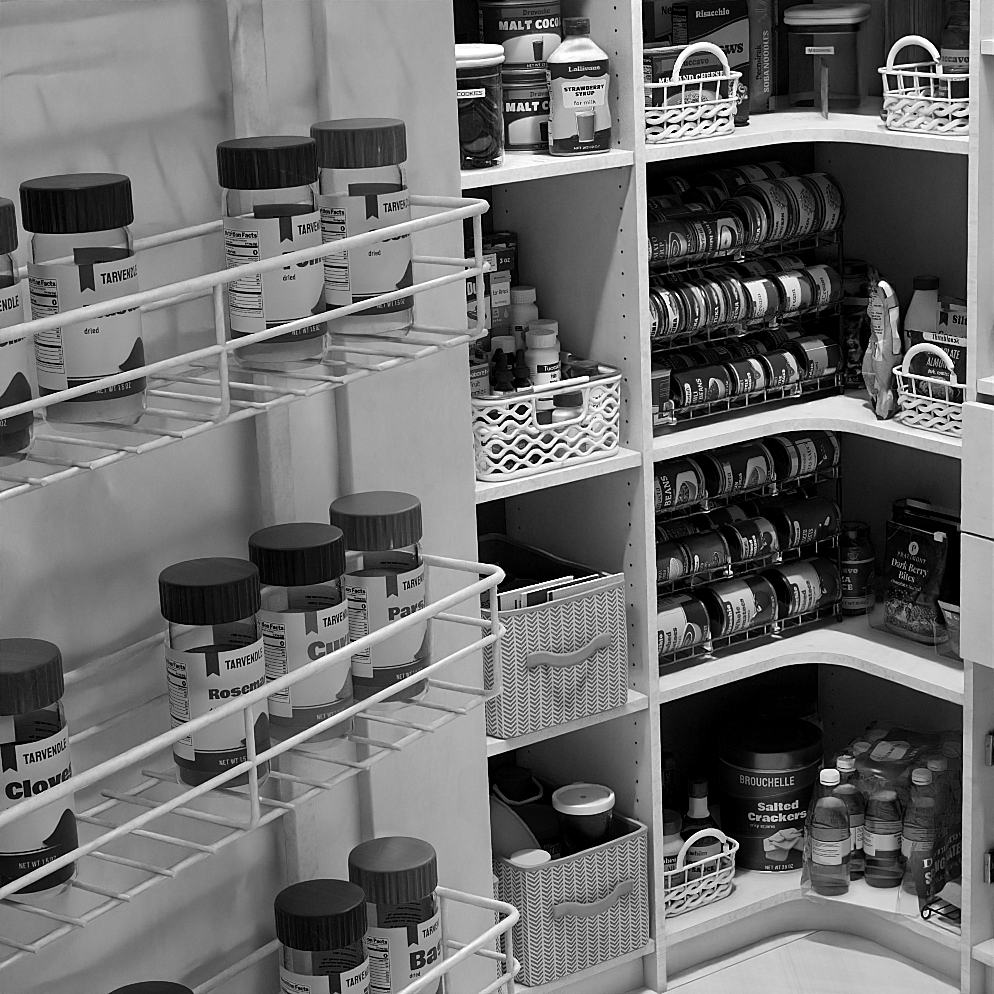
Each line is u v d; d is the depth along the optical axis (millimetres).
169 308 1186
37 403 954
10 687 1004
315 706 1180
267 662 1180
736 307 3746
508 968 1299
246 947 1295
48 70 1100
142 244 1131
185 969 1254
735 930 3989
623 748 3812
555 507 3837
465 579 1414
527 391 3487
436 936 1283
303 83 1253
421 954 1274
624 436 3659
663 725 4250
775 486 3890
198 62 1184
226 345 1045
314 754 1187
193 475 1215
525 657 3559
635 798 3811
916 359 3704
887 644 3918
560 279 3714
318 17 1250
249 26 1184
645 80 3570
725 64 3599
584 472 3574
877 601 4132
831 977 3890
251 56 1188
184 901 1248
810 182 3824
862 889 3986
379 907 1310
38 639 1041
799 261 3929
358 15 1270
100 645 1173
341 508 1223
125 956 1214
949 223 3979
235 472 1242
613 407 3634
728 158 4091
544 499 3857
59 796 989
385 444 1333
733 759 4040
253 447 1252
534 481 3522
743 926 3998
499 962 3652
